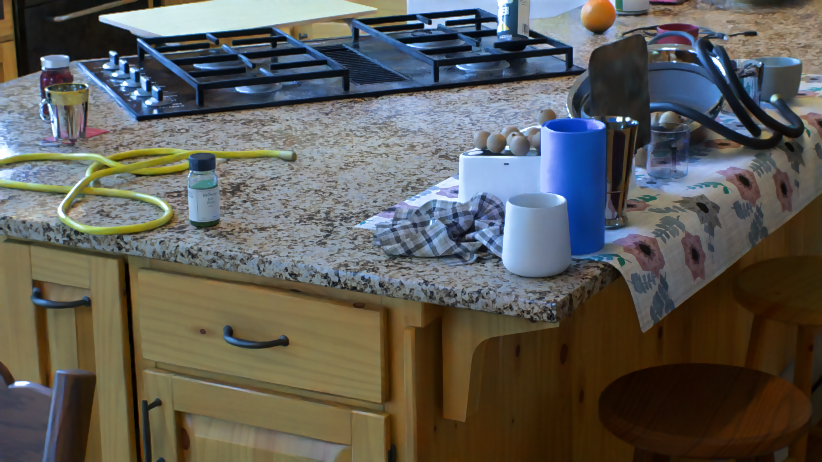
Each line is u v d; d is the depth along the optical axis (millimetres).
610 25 4223
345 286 2672
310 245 2777
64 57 3572
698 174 3097
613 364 3350
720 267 2935
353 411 2754
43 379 3037
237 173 3164
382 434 2739
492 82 3768
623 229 2817
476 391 2763
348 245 2774
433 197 3001
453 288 2590
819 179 3363
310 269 2693
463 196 2955
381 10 5785
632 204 2944
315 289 2755
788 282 3564
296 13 4932
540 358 3070
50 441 1923
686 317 3648
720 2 4564
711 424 2928
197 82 3588
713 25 4295
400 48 3904
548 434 3137
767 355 4127
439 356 2755
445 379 2742
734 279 3597
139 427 2987
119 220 2916
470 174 2937
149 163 3160
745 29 4245
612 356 3341
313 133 3413
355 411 2753
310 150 3299
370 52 4041
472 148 3292
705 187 3019
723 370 3142
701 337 3738
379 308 2688
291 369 2786
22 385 1972
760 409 2981
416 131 3414
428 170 3160
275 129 3447
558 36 4208
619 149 2775
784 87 3541
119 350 2935
